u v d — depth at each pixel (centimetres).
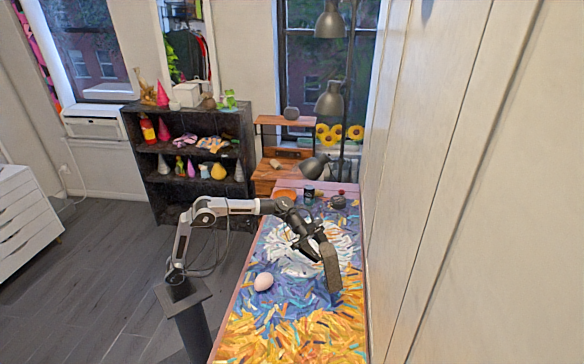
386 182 91.8
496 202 29.4
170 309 110.0
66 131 264.7
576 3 21.1
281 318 103.3
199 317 121.6
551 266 21.6
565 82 21.6
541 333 22.0
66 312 190.1
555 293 21.0
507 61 28.0
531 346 23.0
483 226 31.6
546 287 21.9
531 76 25.5
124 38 210.9
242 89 218.8
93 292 202.7
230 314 104.8
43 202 220.9
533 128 24.7
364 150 163.3
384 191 94.1
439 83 49.3
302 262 124.7
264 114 226.8
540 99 24.1
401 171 72.4
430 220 46.3
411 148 64.4
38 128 263.1
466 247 35.1
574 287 19.4
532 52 25.6
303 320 102.6
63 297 199.6
